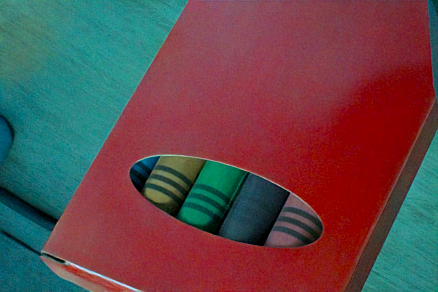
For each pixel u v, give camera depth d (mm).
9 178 544
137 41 355
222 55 237
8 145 480
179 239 219
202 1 246
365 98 225
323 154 221
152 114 234
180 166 228
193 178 229
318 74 230
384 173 216
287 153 223
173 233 220
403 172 216
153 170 230
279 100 229
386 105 223
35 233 607
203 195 223
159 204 225
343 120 223
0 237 632
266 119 227
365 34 232
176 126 231
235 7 243
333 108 225
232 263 214
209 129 229
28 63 411
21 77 426
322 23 236
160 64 240
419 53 227
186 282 214
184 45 241
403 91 224
